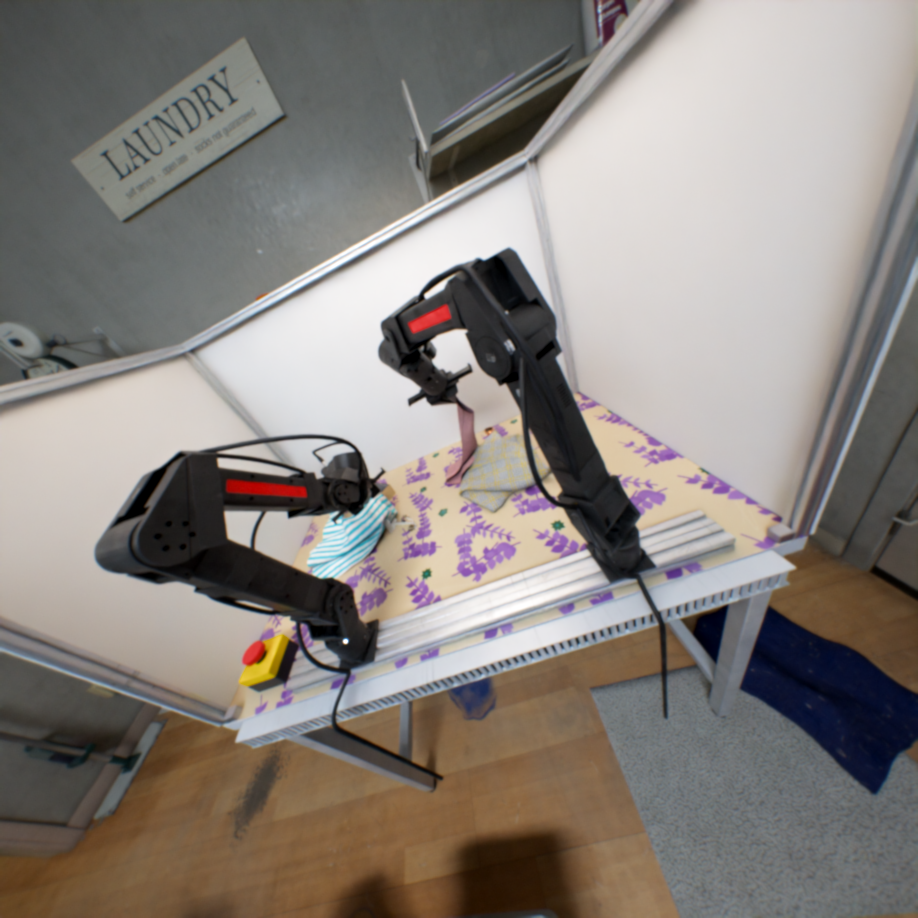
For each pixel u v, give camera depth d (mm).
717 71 284
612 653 1059
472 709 1100
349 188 1137
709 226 350
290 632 635
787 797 702
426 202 1179
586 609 435
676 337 467
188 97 969
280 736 502
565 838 789
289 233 1189
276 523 841
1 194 1051
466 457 809
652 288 473
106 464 524
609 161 450
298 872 949
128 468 554
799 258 283
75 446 494
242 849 1055
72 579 431
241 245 1193
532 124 1097
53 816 1296
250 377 835
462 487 748
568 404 337
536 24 974
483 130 949
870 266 229
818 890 607
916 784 651
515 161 637
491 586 491
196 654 536
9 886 1290
